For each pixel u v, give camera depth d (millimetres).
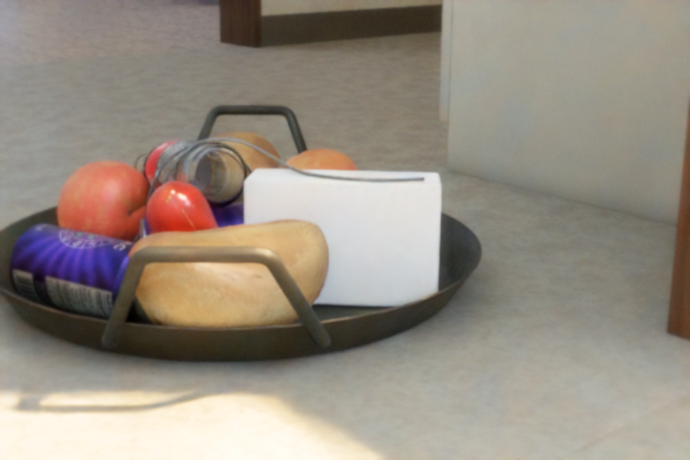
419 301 755
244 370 719
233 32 2502
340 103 1743
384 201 808
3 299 846
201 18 3130
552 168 1172
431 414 659
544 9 1143
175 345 715
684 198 760
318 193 810
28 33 2699
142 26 2892
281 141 1446
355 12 2635
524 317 820
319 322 700
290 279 656
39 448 611
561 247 996
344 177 813
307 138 1467
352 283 824
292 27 2517
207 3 3656
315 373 716
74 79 1963
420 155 1371
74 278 778
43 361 730
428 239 814
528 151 1192
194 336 705
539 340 776
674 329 785
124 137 1461
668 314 787
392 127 1550
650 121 1071
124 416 652
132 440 622
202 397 679
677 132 1050
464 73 1242
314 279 747
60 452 607
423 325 802
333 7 2588
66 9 3377
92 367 721
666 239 1024
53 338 769
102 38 2607
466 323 807
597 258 965
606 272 927
